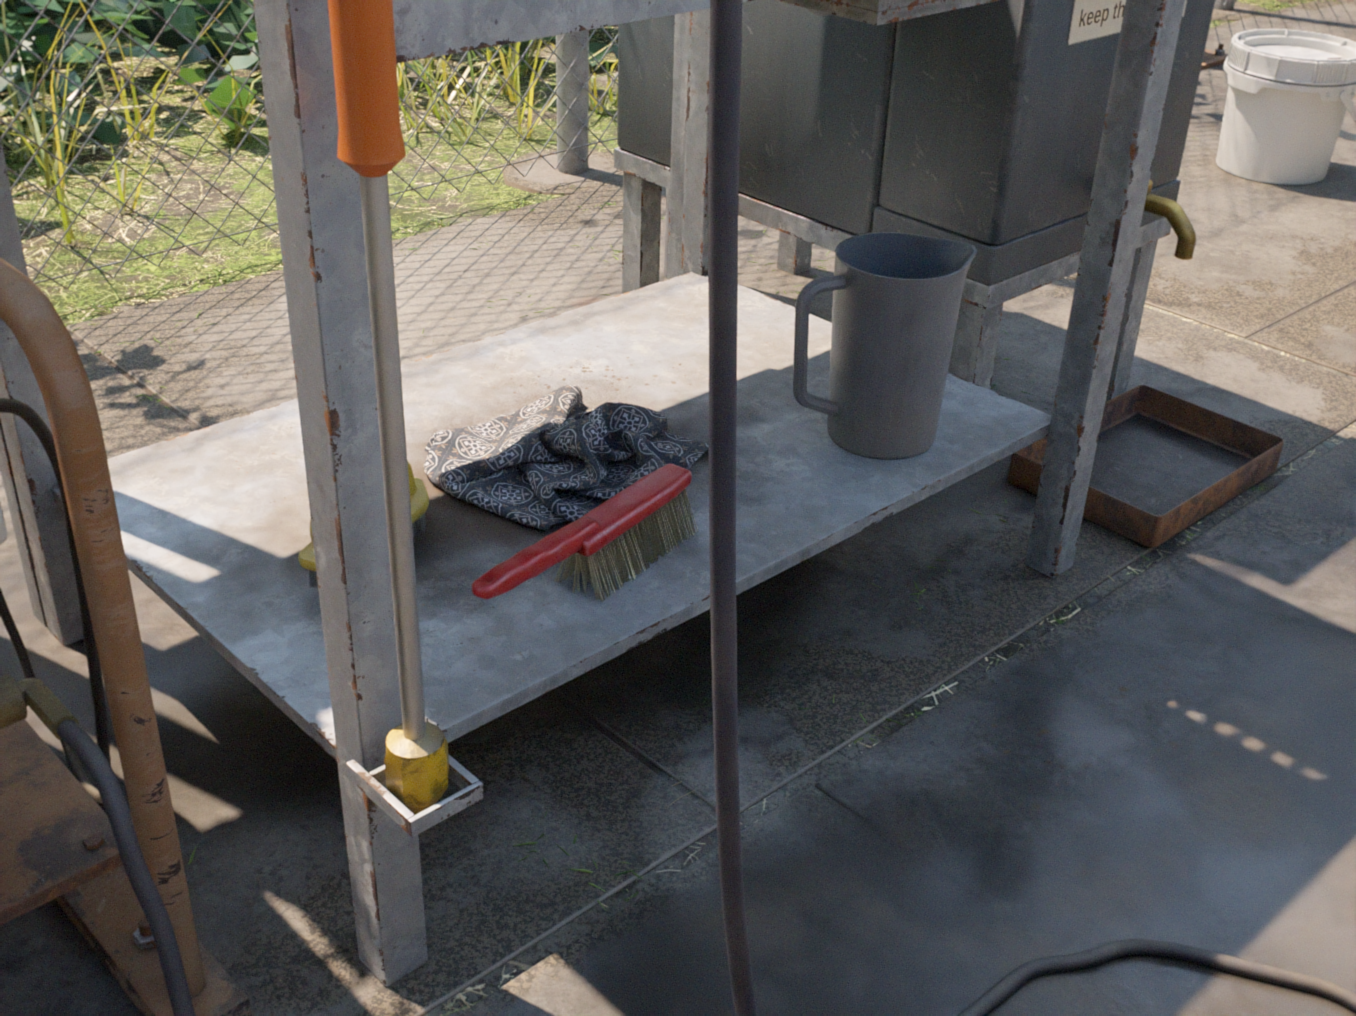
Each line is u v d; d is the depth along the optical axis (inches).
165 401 77.92
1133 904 48.63
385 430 33.80
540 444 57.03
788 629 61.59
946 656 60.30
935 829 51.40
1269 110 112.26
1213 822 52.14
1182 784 53.83
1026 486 71.95
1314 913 48.53
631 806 52.06
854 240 59.10
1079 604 64.21
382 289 32.04
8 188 50.37
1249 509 71.35
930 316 56.33
